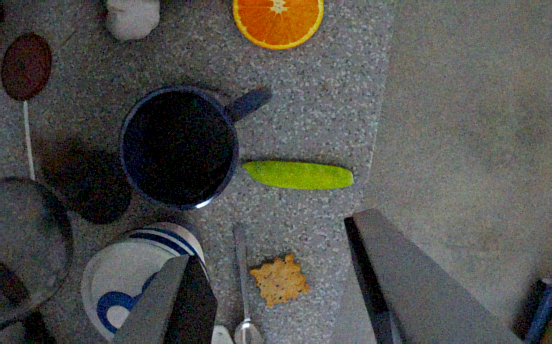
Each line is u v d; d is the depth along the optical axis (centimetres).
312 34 32.7
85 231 35.6
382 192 130.8
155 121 32.7
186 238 29.2
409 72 123.9
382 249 6.9
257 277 36.4
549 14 121.1
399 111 126.1
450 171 130.6
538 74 125.5
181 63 33.2
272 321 38.1
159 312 6.7
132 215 35.5
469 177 131.4
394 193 131.1
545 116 128.7
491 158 130.6
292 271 36.4
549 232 137.9
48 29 31.7
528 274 140.9
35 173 34.3
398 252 6.6
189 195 28.9
